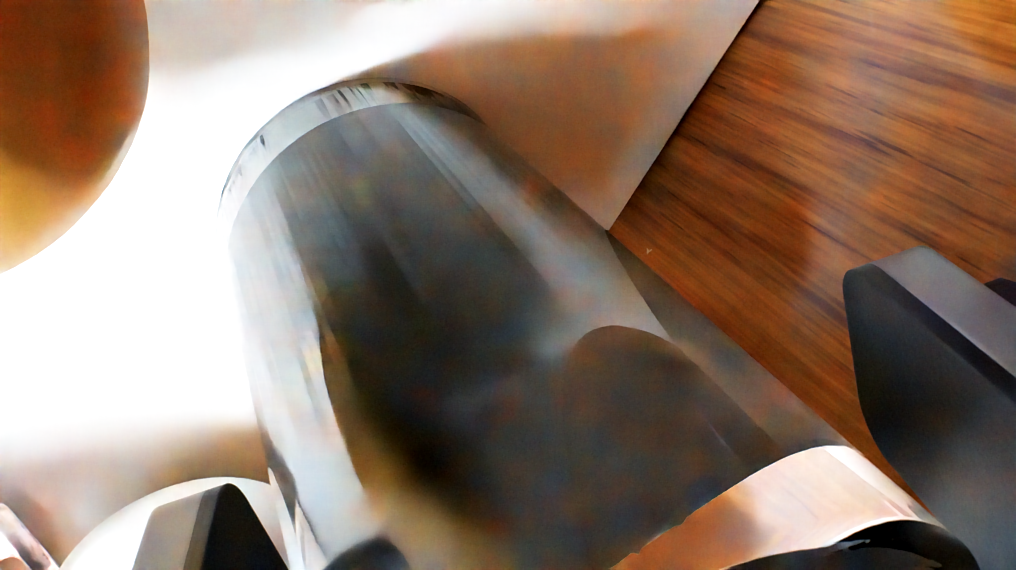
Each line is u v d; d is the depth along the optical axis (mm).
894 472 130
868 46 164
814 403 145
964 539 73
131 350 173
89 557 164
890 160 151
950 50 149
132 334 171
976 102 142
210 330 177
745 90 186
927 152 146
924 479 77
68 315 165
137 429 181
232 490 80
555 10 174
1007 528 64
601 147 193
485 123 180
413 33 166
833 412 142
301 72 161
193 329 176
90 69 99
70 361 169
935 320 67
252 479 197
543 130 185
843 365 144
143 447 183
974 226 134
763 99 181
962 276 71
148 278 168
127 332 171
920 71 153
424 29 166
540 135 186
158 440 184
